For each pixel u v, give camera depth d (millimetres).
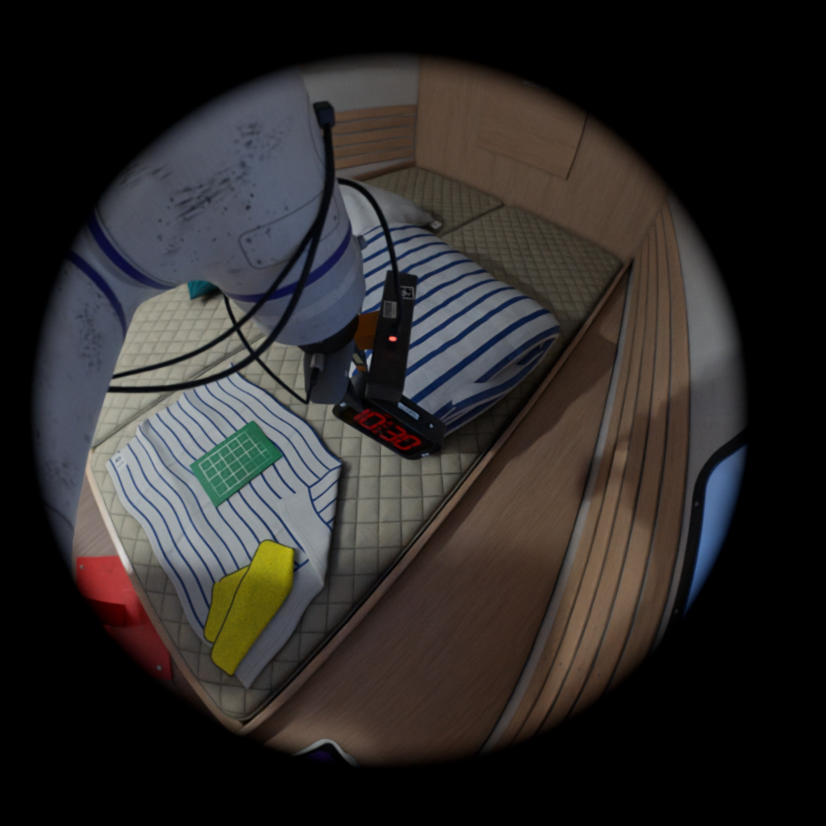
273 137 117
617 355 919
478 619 562
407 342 260
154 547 597
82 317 116
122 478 673
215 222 135
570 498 688
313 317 208
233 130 105
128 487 662
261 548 608
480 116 1257
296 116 121
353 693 495
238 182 123
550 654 458
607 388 856
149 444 706
